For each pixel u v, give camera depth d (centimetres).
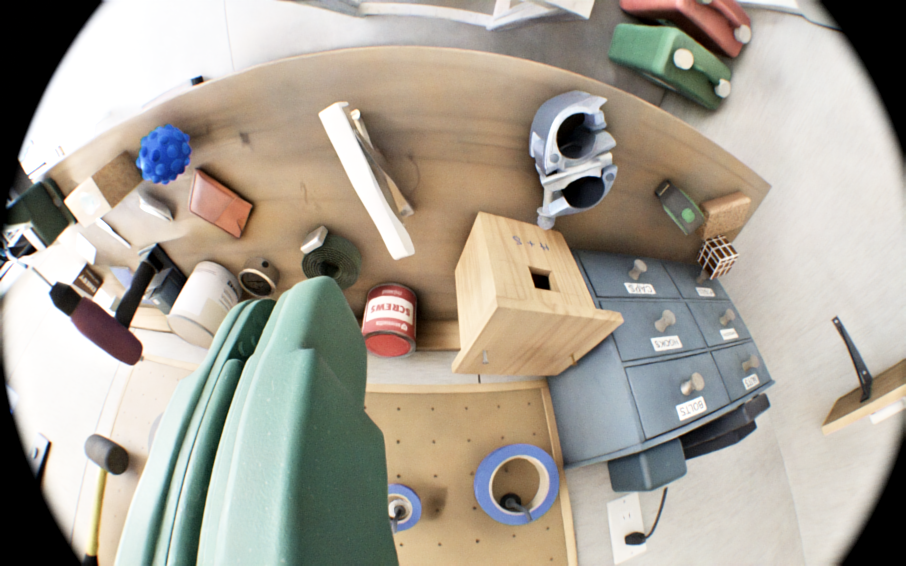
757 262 51.8
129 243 25.1
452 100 21.8
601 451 27.1
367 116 22.1
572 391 35.9
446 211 32.4
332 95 19.6
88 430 17.9
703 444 28.8
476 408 40.4
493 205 32.1
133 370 29.3
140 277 24.8
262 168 23.9
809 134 25.1
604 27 60.0
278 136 21.6
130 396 26.0
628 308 32.2
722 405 23.6
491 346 26.1
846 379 20.2
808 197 30.8
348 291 42.5
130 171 16.0
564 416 37.4
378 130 23.4
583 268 36.1
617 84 78.6
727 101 49.3
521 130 24.6
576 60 72.8
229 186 24.4
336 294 5.6
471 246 34.0
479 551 26.4
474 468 34.4
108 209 14.0
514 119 23.6
